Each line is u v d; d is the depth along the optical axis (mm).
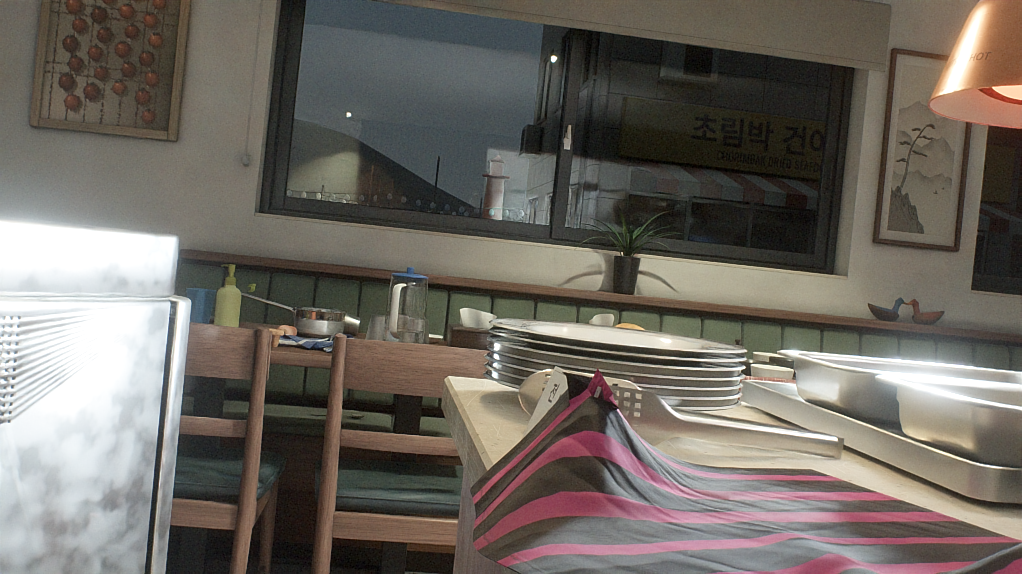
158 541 1427
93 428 1285
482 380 835
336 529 2092
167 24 3288
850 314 3625
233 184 3335
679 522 408
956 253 3673
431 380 2067
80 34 3253
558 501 395
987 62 662
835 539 403
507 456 483
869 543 402
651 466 465
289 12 3485
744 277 3570
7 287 1153
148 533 1432
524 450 471
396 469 2375
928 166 3643
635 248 3430
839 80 3742
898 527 440
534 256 3471
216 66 3320
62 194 3265
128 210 3294
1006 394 681
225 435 2053
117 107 3274
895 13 3623
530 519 383
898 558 382
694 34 3462
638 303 3392
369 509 2134
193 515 2060
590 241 3633
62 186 3265
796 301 3597
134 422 1356
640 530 387
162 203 3307
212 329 2006
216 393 2483
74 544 1273
